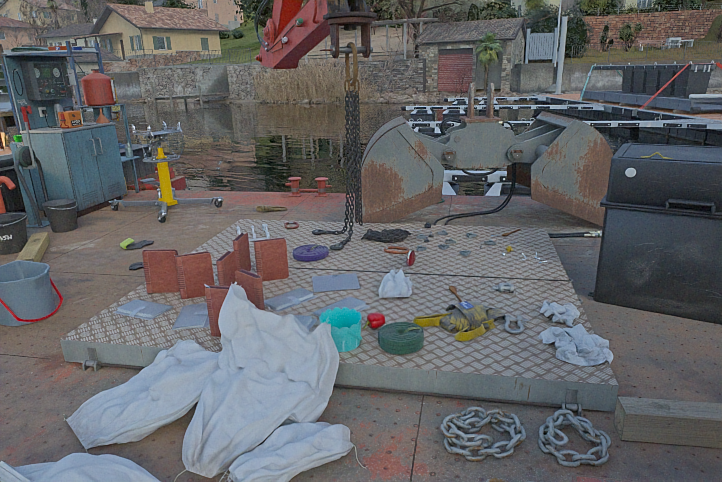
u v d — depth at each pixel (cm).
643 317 269.9
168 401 191.5
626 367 226.1
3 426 199.2
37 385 225.3
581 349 209.0
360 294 275.4
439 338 228.3
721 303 256.5
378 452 180.1
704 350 237.5
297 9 448.2
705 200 247.5
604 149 391.8
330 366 194.4
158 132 492.5
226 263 266.3
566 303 249.7
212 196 564.5
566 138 388.9
